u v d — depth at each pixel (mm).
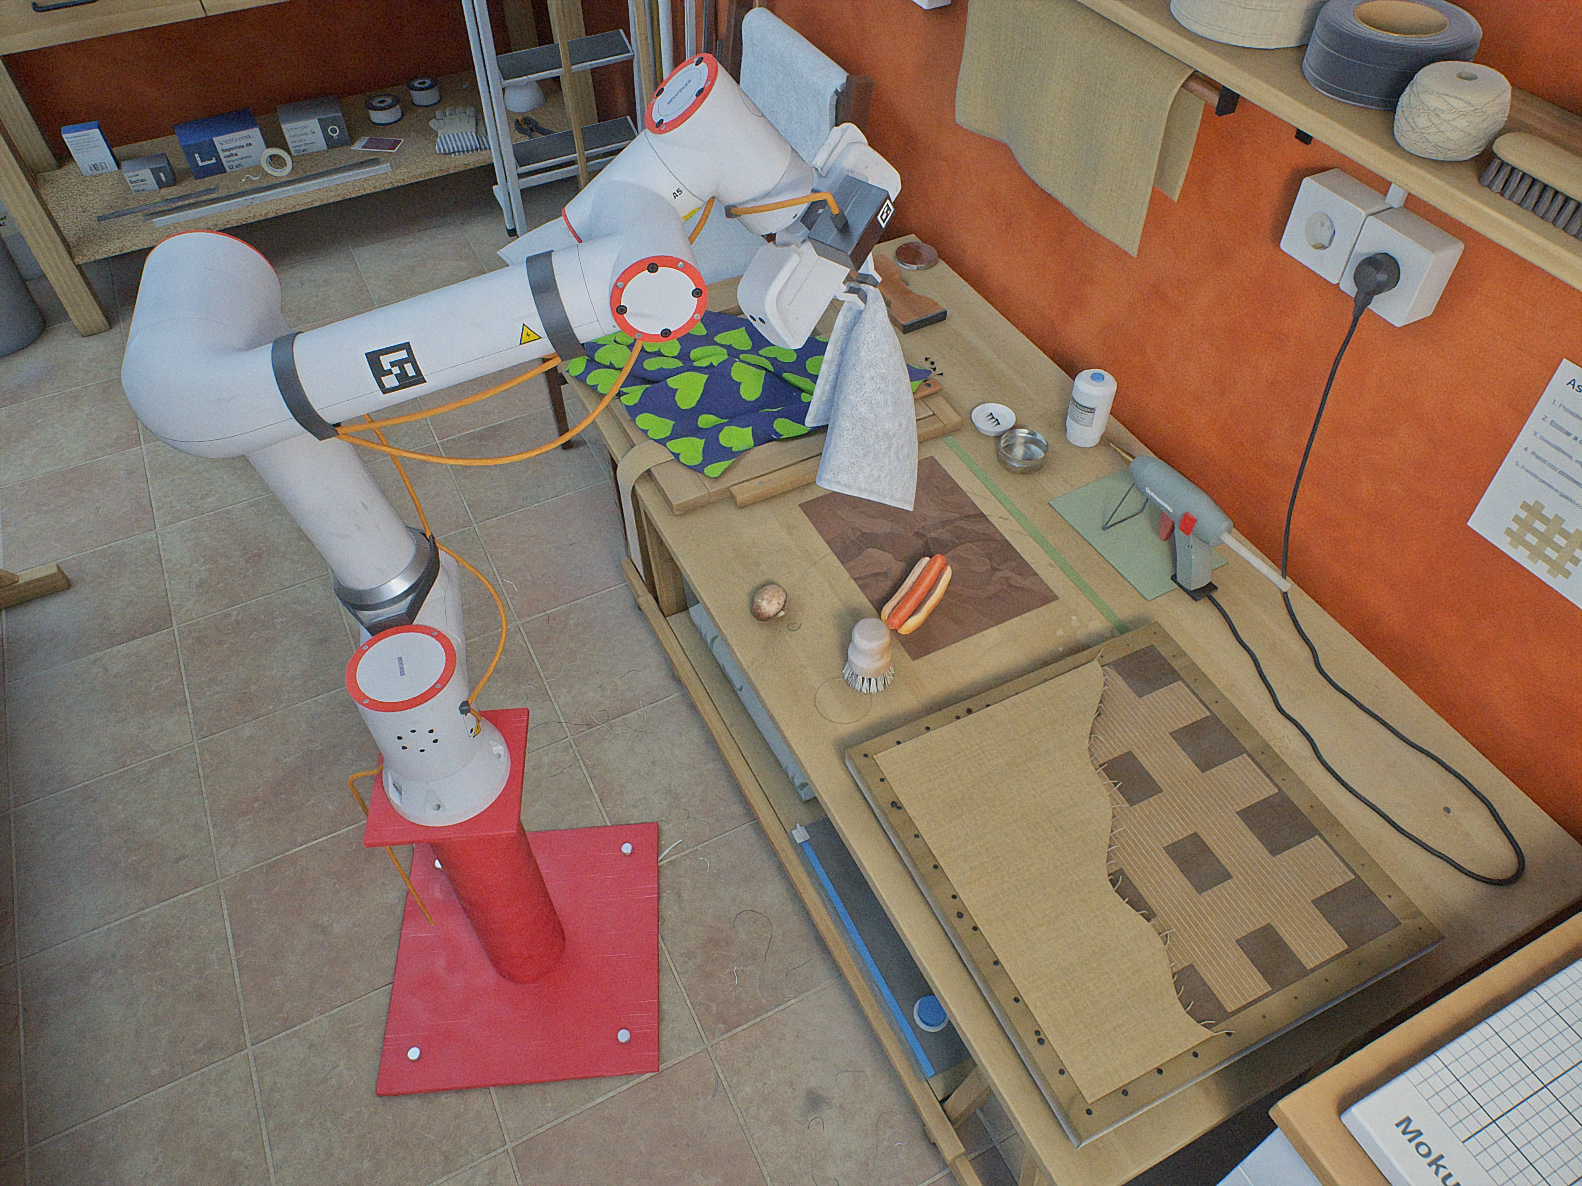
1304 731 1228
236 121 2971
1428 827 1153
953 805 1118
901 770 1145
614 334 1686
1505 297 1045
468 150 3035
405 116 3190
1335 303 1222
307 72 3227
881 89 1924
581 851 1845
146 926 1783
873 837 1156
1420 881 1114
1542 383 1042
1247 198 1281
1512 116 930
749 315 1054
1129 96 1191
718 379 1581
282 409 889
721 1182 1523
